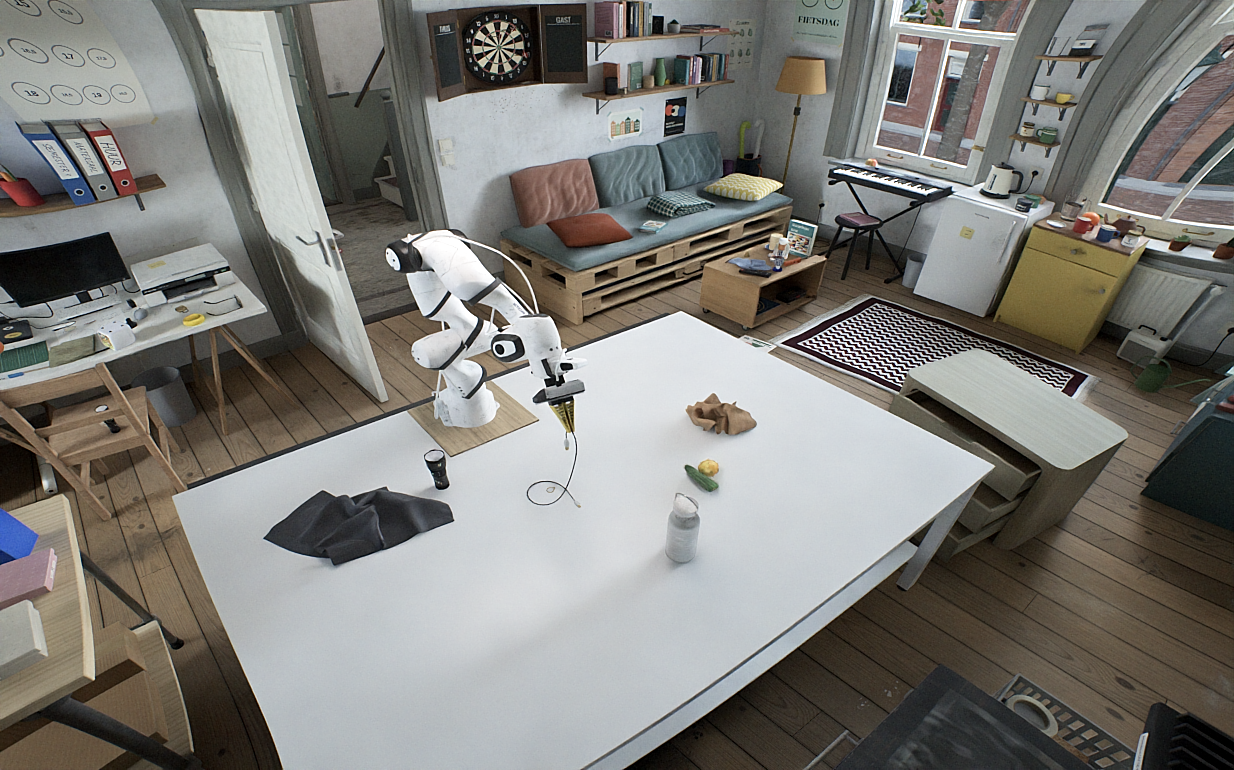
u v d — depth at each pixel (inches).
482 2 130.75
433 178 146.38
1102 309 135.16
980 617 85.26
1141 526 98.19
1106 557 93.01
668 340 96.26
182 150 111.30
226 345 137.77
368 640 53.67
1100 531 97.60
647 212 173.97
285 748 44.89
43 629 49.95
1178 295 133.26
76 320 106.30
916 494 68.36
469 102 142.32
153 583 90.01
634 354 92.87
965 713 45.35
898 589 90.28
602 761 62.25
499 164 155.74
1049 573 91.05
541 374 59.14
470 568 60.40
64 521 59.66
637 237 158.33
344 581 59.04
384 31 124.07
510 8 134.89
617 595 57.77
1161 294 135.74
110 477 109.63
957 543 88.33
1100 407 126.21
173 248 119.43
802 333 151.57
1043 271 140.84
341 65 207.78
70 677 46.59
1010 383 99.57
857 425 78.53
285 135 94.01
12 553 54.51
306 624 54.83
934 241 156.08
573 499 67.58
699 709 67.37
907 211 169.51
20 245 103.03
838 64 173.65
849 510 66.49
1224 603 87.17
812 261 152.89
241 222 125.16
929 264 159.90
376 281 178.26
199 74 105.45
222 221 123.43
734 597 57.51
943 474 70.95
